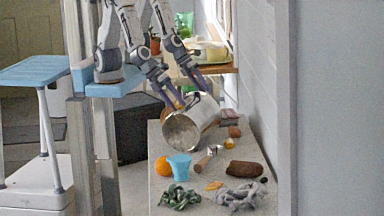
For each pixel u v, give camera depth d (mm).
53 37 7267
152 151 3020
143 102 5454
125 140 5358
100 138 3545
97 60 3080
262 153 3082
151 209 2462
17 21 7202
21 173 3592
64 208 3357
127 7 2824
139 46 2797
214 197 2499
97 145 3561
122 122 5311
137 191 4914
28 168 3654
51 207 3329
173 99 4625
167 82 2803
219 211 2419
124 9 2819
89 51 3428
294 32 1347
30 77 3253
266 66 2814
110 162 3616
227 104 4462
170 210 2446
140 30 2831
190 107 3000
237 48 3718
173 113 2958
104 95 3080
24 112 6906
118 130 5309
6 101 7324
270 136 2829
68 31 3207
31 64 3513
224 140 3108
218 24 4851
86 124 3287
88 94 3100
